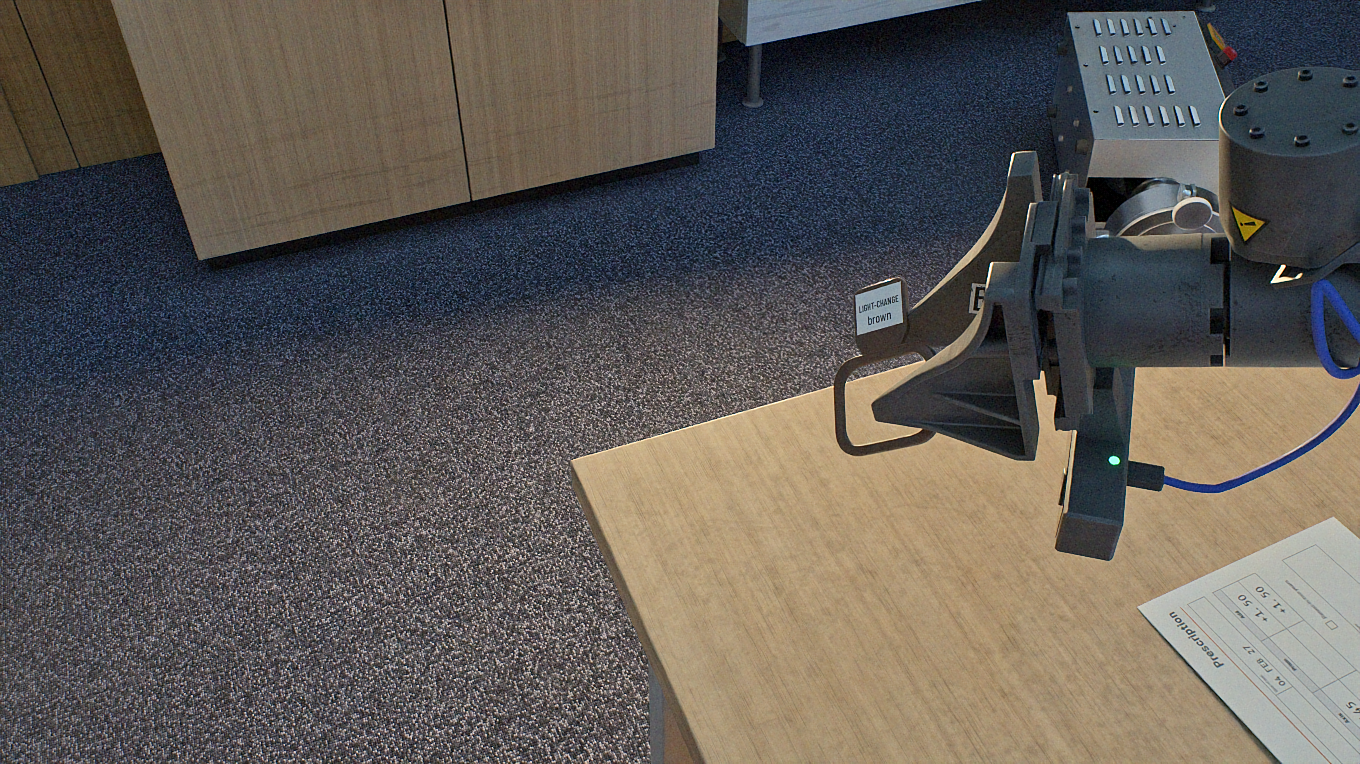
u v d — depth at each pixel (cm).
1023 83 249.3
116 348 191.0
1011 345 50.6
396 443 176.5
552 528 165.2
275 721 144.1
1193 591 68.2
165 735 142.8
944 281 59.6
